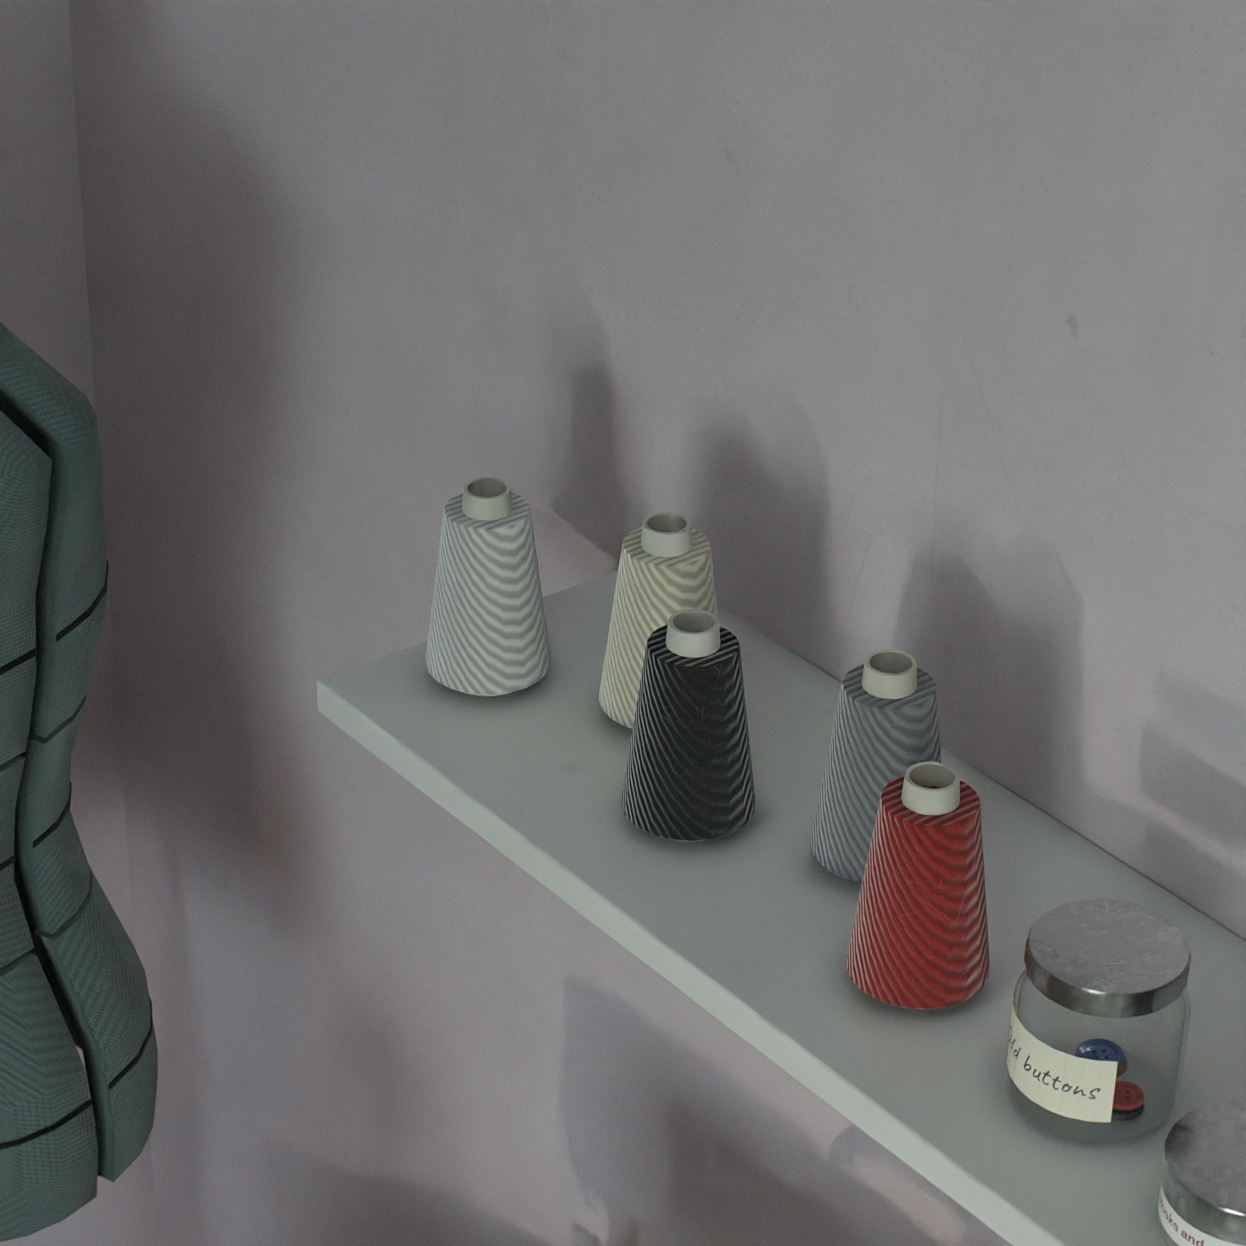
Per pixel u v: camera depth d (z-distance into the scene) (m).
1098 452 1.511
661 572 1.627
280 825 2.309
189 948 2.500
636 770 1.581
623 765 1.651
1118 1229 1.351
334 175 1.982
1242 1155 1.338
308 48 1.961
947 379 1.582
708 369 1.736
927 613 1.649
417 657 1.738
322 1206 2.450
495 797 1.624
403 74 1.886
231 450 2.196
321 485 2.111
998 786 1.640
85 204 2.261
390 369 1.998
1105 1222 1.355
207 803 2.394
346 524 2.100
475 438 1.943
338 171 1.977
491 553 1.660
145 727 2.441
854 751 1.528
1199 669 1.501
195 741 2.379
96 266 2.276
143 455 2.305
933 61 1.520
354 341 2.022
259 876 2.362
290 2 1.962
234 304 2.132
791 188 1.633
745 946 1.519
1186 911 1.549
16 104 2.199
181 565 2.310
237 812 2.359
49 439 1.731
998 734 1.633
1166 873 1.562
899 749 1.522
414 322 1.959
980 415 1.570
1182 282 1.434
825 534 1.697
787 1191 1.920
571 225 1.797
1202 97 1.390
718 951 1.516
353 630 2.136
